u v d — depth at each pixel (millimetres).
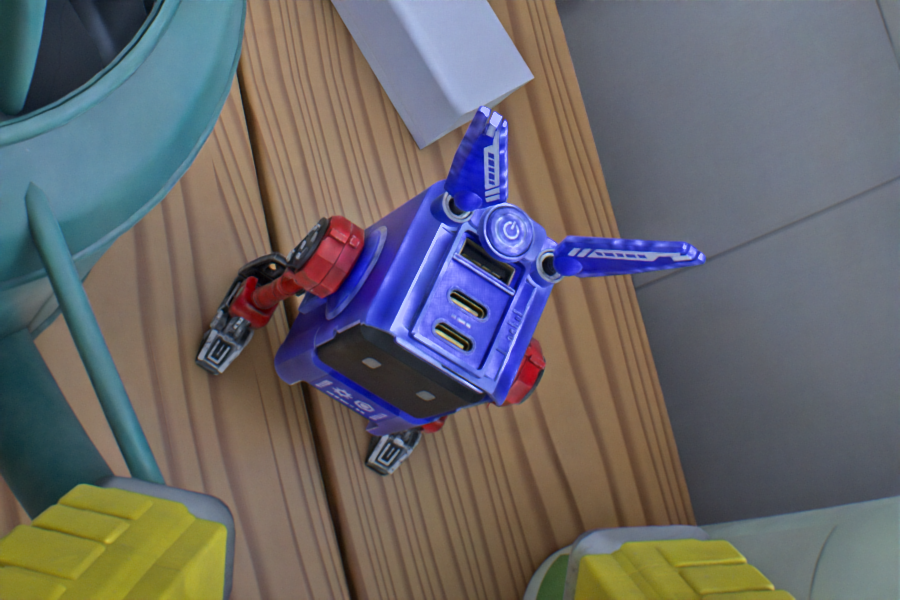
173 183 203
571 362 348
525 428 334
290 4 354
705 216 420
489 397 250
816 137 374
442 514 314
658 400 355
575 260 245
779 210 389
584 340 353
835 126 367
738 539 250
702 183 421
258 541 292
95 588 127
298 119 341
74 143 185
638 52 448
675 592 141
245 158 330
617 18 457
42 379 245
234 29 214
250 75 340
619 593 142
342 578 297
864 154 358
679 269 433
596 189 374
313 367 268
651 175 444
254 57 343
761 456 399
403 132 354
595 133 472
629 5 451
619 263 240
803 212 380
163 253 311
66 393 286
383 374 257
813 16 373
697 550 152
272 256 299
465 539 314
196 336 306
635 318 363
